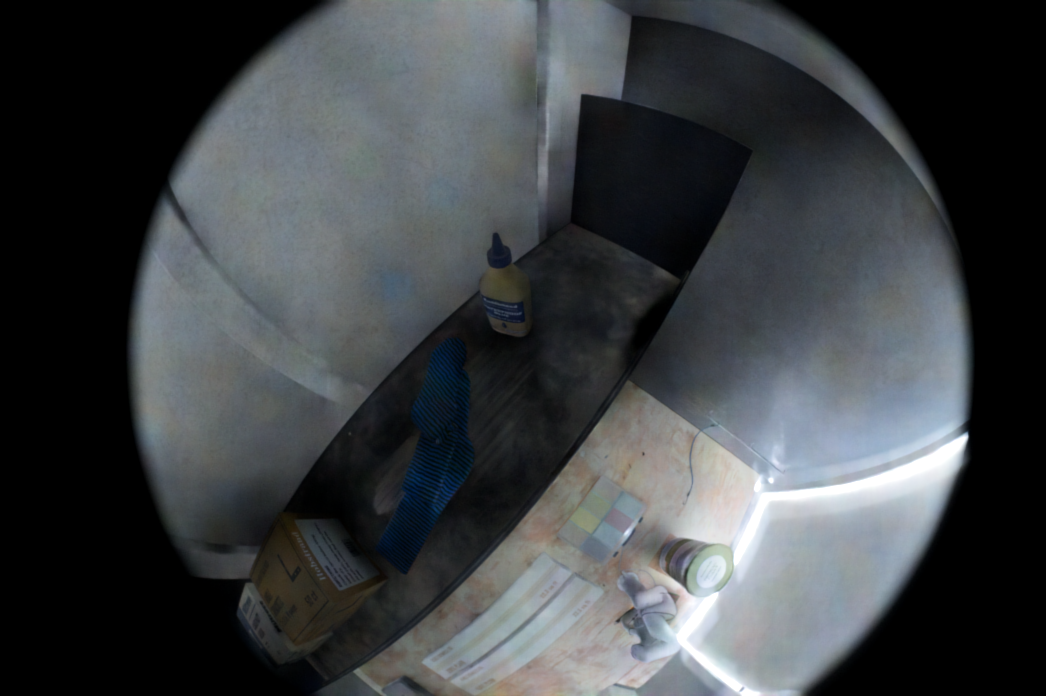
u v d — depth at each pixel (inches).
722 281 27.57
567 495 49.44
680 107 14.73
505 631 31.23
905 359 8.77
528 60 8.70
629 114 12.32
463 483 13.19
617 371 16.77
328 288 10.07
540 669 27.06
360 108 5.26
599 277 20.85
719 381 40.50
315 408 12.56
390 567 10.06
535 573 38.72
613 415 58.03
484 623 31.94
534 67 9.45
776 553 31.69
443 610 34.37
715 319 32.57
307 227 7.17
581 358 17.18
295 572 4.88
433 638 29.52
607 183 18.61
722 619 28.41
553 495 49.40
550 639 30.50
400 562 10.15
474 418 15.08
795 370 26.38
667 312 17.58
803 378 25.82
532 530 45.64
